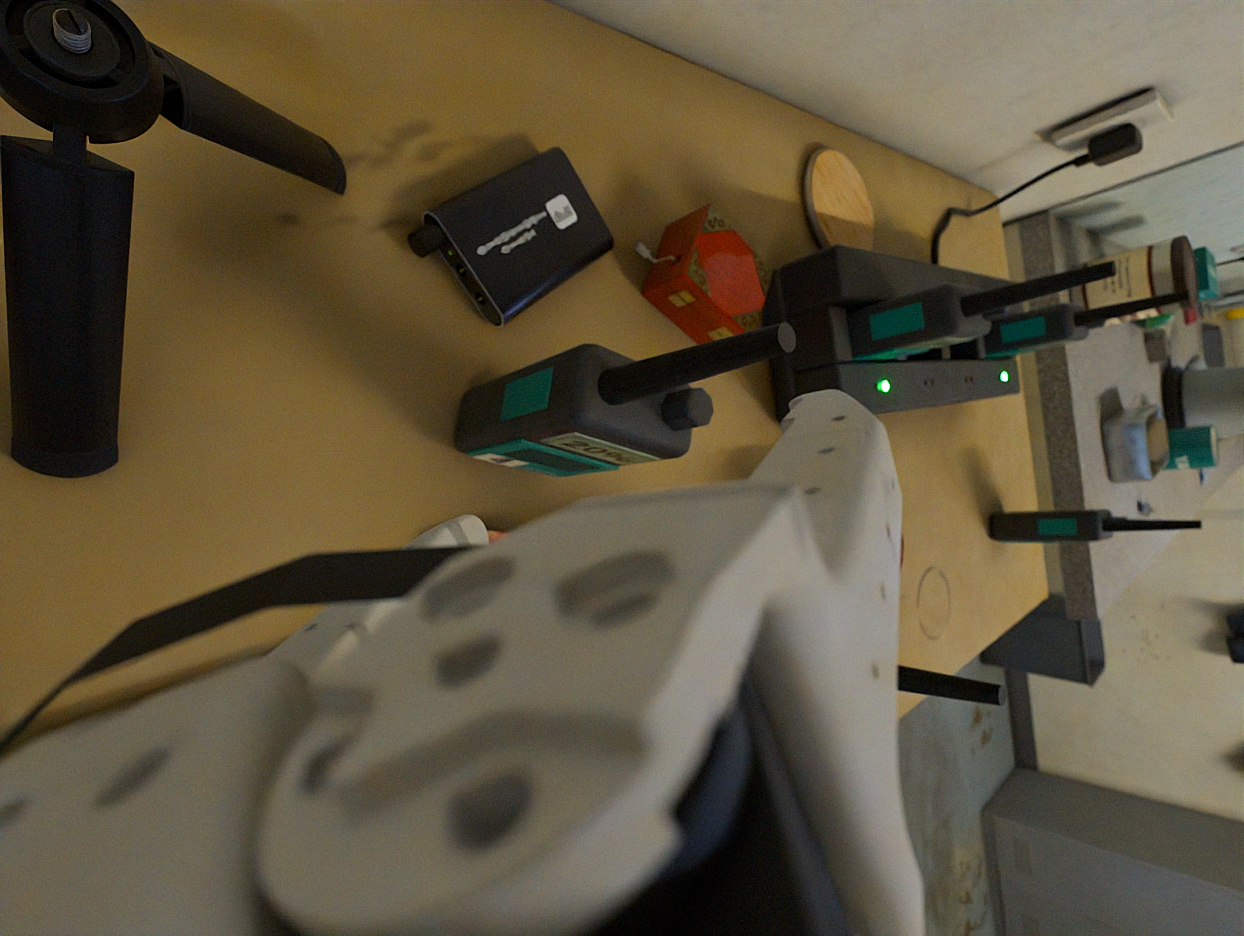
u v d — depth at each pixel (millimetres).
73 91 137
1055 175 757
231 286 238
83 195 154
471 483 297
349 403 263
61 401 184
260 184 246
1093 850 2366
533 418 234
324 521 254
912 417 592
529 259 308
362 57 275
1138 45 489
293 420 249
